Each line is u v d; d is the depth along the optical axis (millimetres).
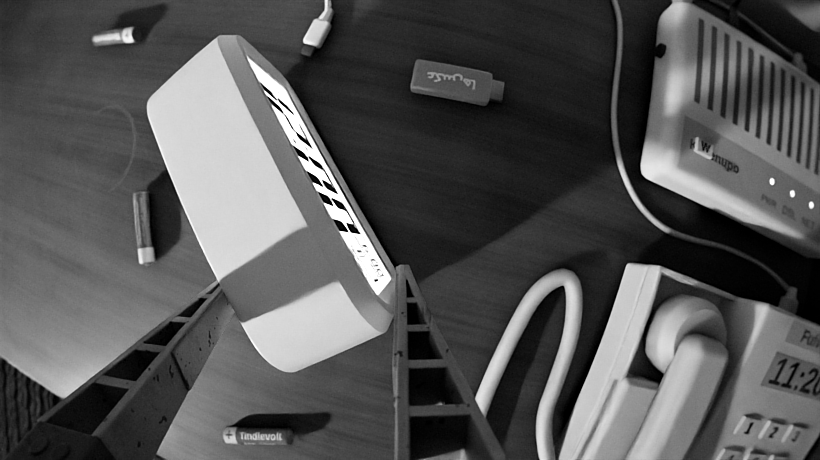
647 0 180
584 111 183
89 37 194
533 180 185
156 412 74
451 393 81
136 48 193
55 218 196
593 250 184
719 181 149
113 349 195
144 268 193
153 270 193
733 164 149
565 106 184
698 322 134
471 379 187
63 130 196
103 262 195
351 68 188
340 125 188
